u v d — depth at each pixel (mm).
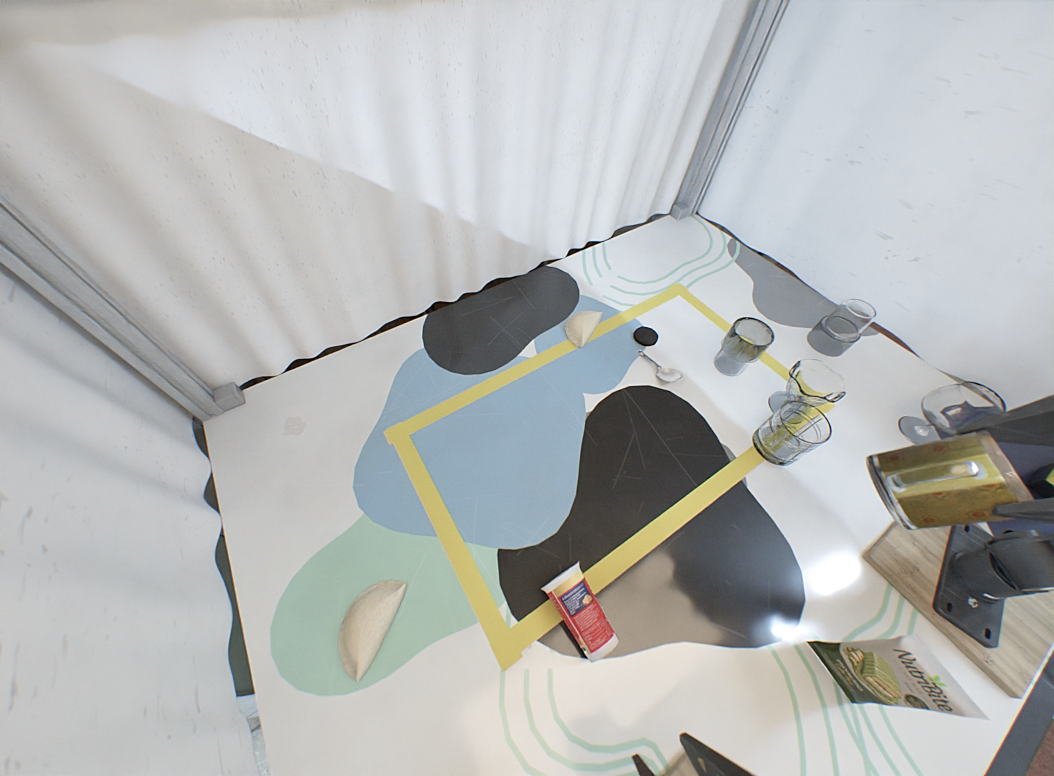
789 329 956
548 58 697
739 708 532
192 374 718
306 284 748
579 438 767
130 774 342
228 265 651
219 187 566
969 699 398
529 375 854
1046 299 723
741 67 942
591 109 819
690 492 708
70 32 408
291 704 522
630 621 588
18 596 318
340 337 874
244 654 797
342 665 548
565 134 836
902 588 612
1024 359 783
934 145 758
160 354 635
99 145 470
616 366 875
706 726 520
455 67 629
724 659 563
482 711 523
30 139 444
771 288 1045
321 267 731
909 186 811
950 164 752
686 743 367
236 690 725
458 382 838
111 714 356
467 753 499
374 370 852
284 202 624
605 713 525
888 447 772
